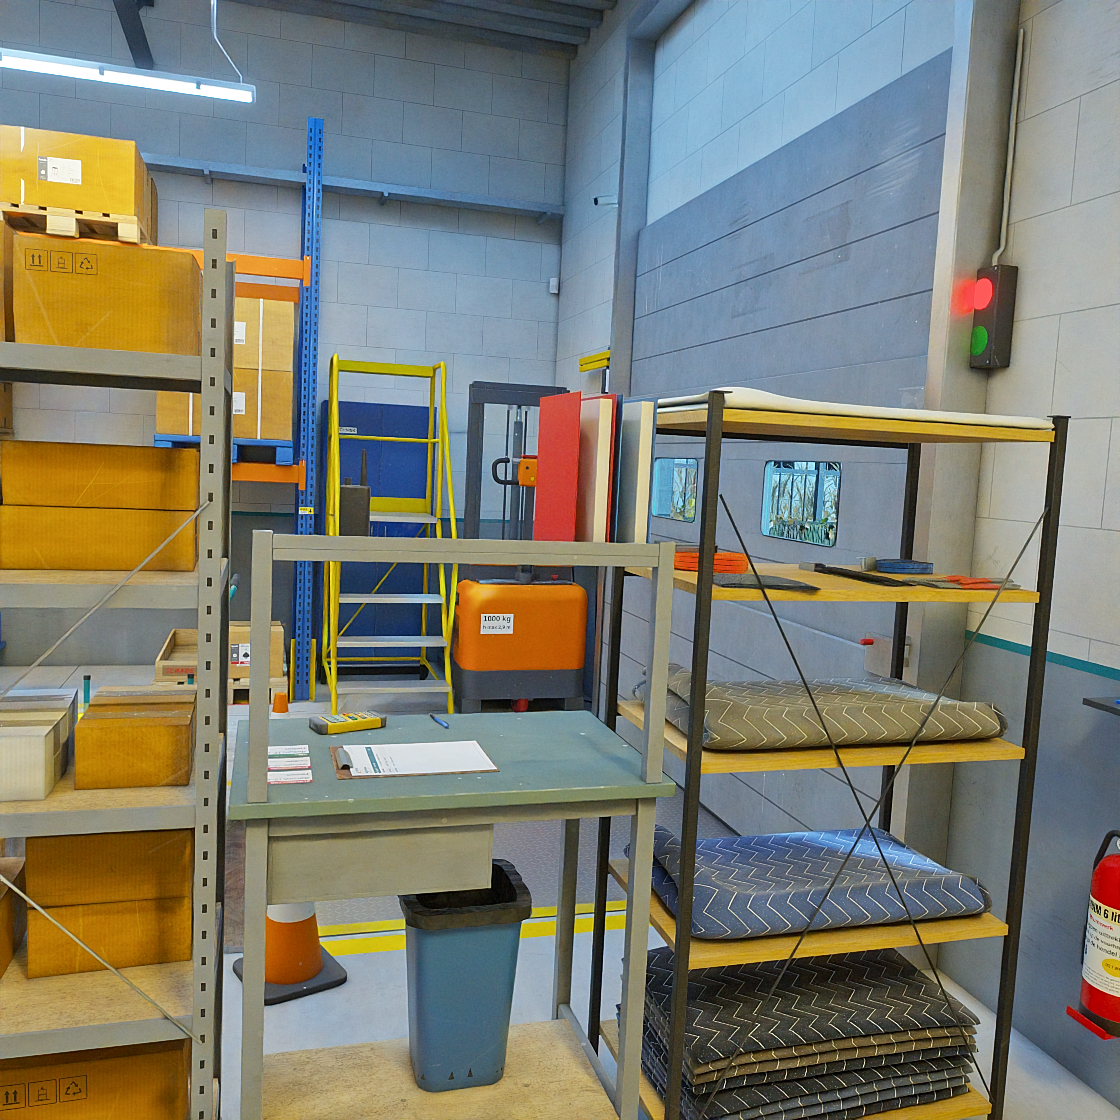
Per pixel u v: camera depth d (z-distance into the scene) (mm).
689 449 5059
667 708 2323
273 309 6042
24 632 6935
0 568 1846
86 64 5071
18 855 3254
